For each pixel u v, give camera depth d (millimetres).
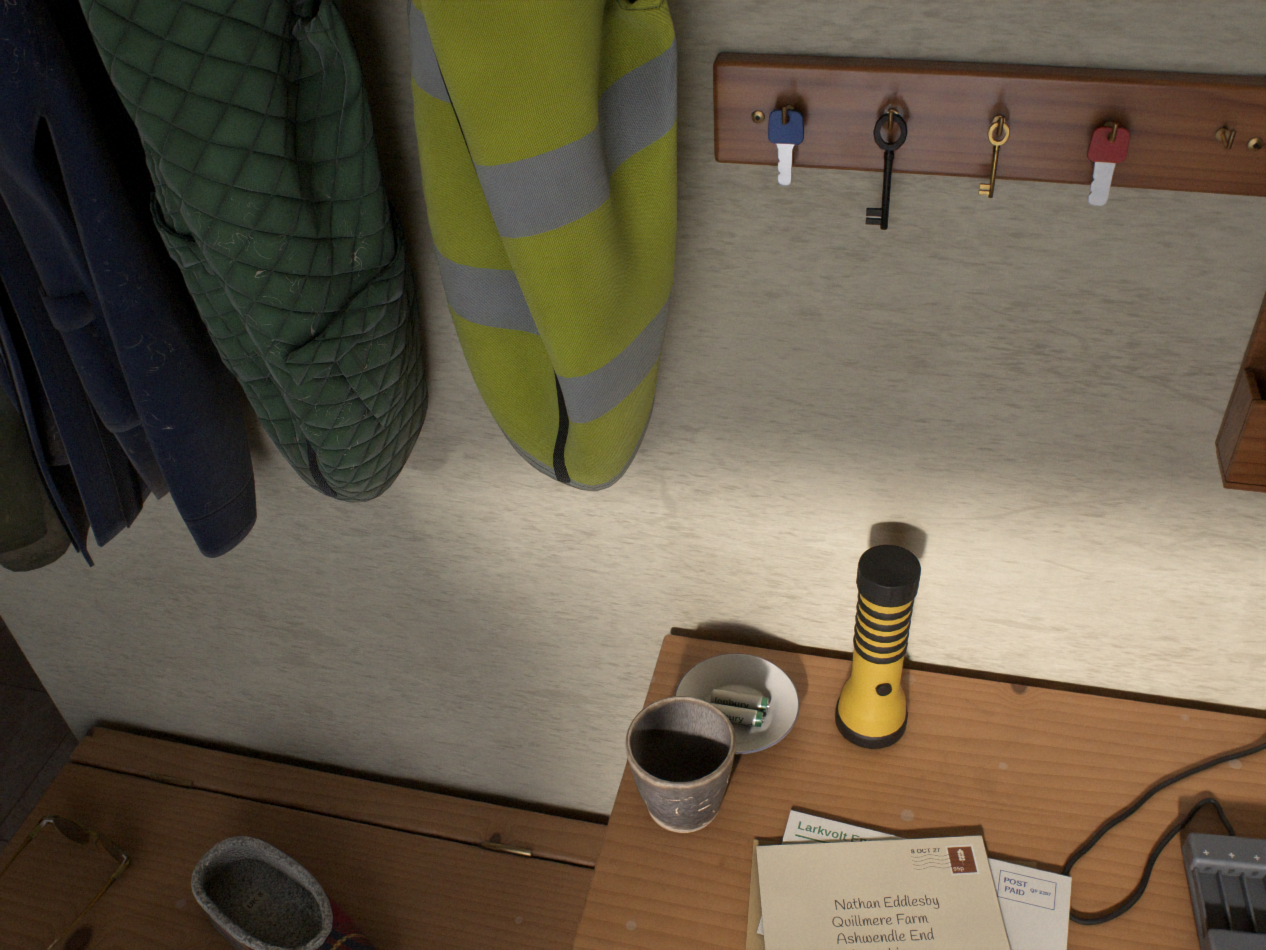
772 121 715
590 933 856
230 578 1226
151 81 632
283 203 691
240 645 1305
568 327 678
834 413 892
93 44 786
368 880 1285
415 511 1084
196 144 655
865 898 858
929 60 701
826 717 997
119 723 1498
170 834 1344
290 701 1357
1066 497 890
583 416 734
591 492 1011
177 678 1387
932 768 950
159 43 625
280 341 736
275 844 1327
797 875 876
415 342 885
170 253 794
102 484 941
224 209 679
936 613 1005
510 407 829
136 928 1253
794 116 710
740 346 873
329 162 722
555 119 604
